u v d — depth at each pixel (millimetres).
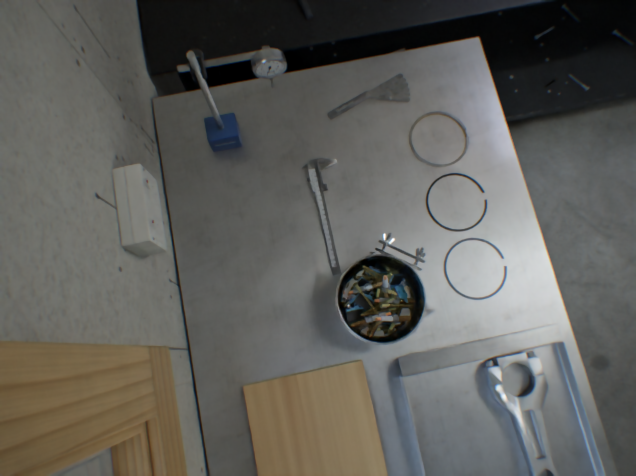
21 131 462
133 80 908
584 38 1824
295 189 962
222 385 882
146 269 754
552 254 1872
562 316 909
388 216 950
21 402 347
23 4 521
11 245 408
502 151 979
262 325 905
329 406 863
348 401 865
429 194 960
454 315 909
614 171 1945
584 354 1792
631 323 1817
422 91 1007
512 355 865
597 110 2001
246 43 1031
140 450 596
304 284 921
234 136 928
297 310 911
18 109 465
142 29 1072
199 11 1047
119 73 826
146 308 717
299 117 995
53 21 593
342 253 934
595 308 1828
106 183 658
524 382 880
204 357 893
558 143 1970
